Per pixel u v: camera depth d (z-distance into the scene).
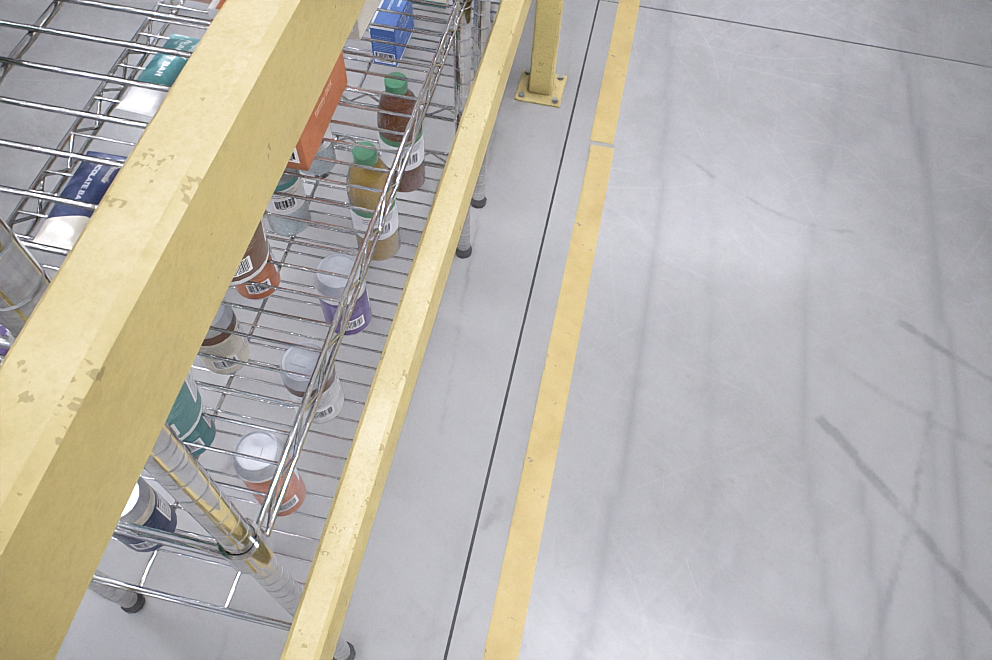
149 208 0.262
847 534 1.231
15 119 1.631
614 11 1.866
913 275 1.494
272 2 0.318
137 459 0.268
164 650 1.113
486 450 1.285
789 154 1.645
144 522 0.867
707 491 1.261
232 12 0.314
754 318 1.433
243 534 0.575
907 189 1.606
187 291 0.280
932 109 1.730
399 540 1.205
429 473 1.262
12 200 1.521
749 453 1.296
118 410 0.250
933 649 1.145
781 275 1.484
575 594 1.172
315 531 1.208
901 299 1.464
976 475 1.288
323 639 0.617
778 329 1.422
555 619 1.153
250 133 0.304
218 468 1.255
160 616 1.137
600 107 1.697
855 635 1.153
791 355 1.395
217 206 0.289
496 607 1.157
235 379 1.337
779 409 1.340
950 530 1.239
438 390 1.338
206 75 0.295
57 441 0.222
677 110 1.701
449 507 1.234
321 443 1.283
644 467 1.278
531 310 1.427
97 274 0.247
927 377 1.380
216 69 0.297
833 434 1.319
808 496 1.261
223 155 0.286
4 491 0.211
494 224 1.525
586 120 1.677
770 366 1.382
